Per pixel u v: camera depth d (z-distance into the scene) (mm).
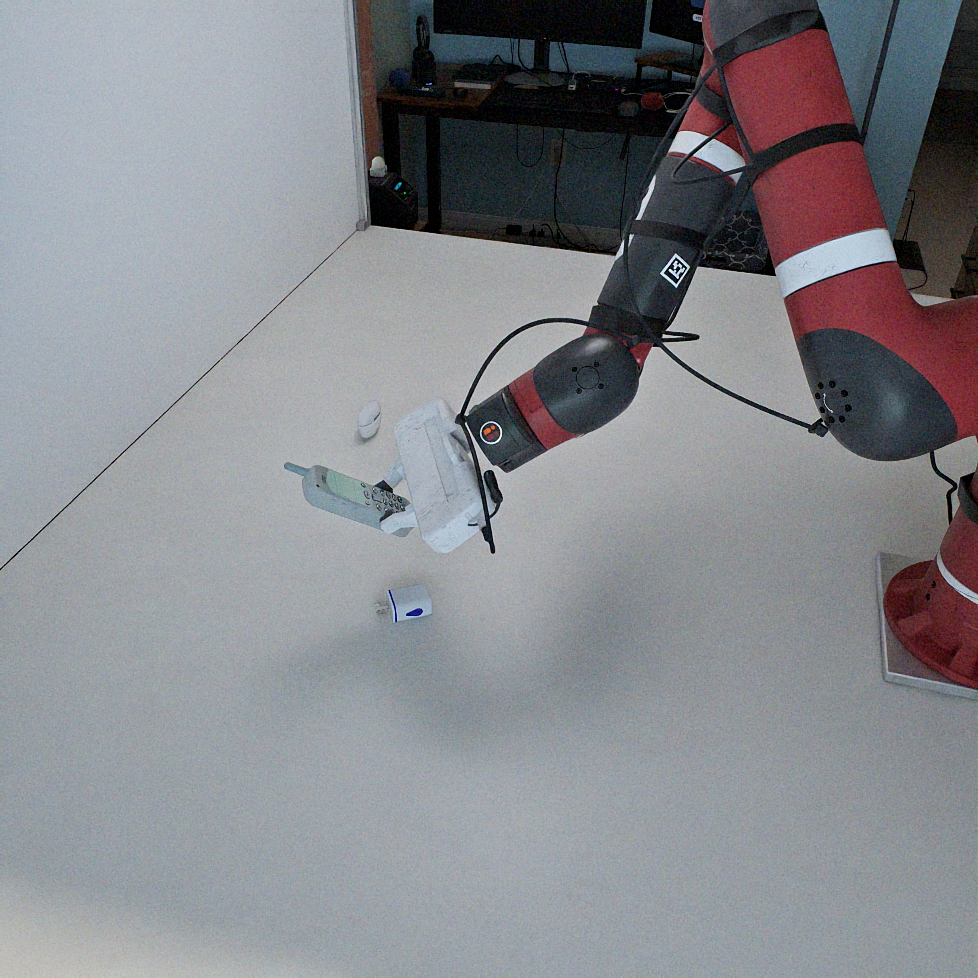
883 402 840
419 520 964
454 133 4186
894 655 1047
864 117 3484
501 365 1583
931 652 1038
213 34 1397
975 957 793
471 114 3467
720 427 1441
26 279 1115
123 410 1345
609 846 870
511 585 1150
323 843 868
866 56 3610
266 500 1277
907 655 1047
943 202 4838
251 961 780
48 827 876
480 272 1880
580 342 966
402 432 1069
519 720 985
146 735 962
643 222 1068
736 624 1103
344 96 1868
